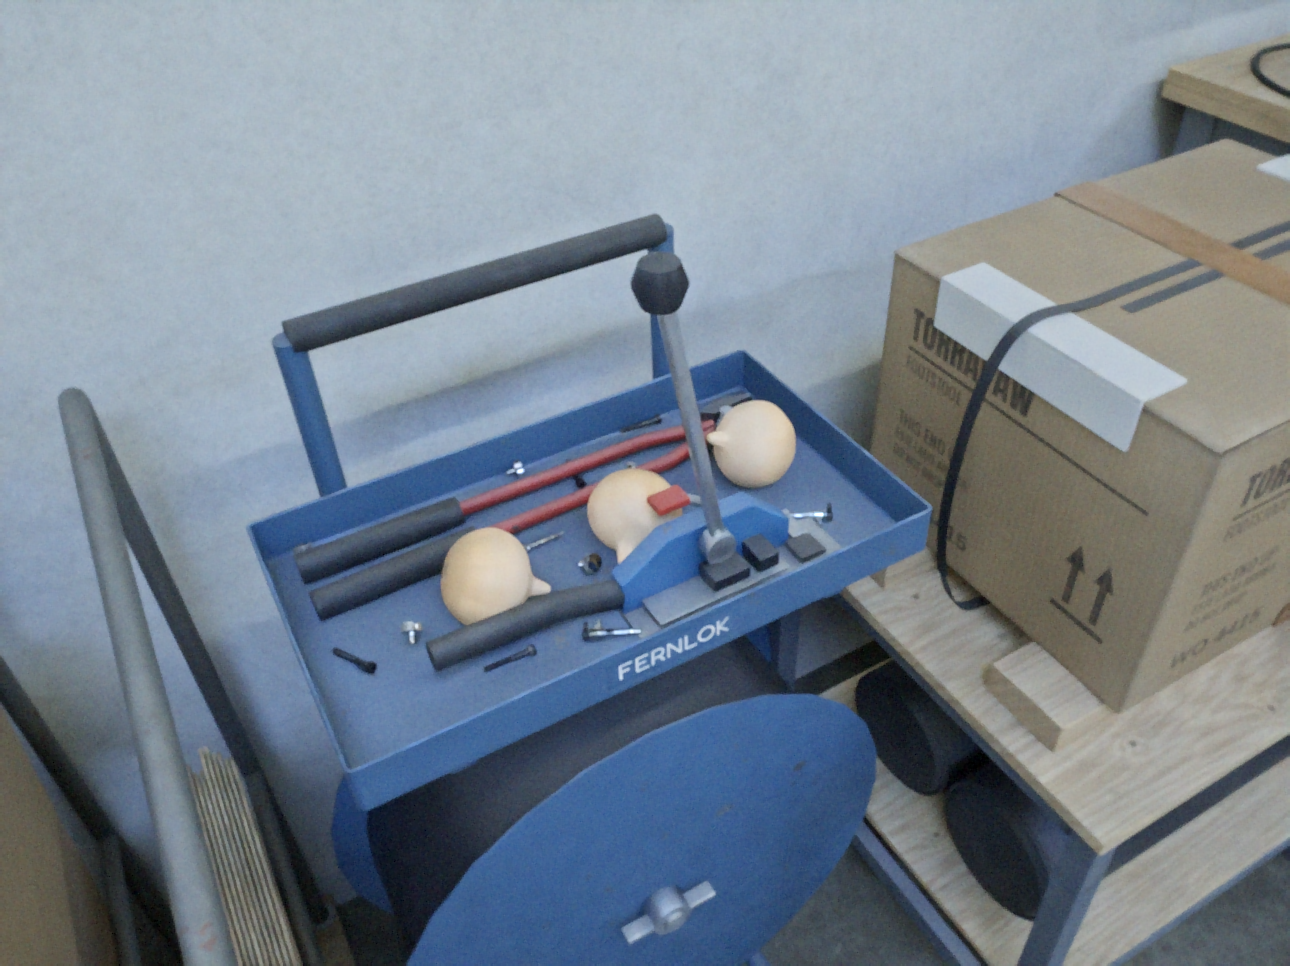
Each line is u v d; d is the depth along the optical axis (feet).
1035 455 2.988
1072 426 2.823
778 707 3.142
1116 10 4.161
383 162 3.030
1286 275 3.011
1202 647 3.087
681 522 2.575
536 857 2.937
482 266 2.733
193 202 2.831
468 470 2.994
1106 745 3.148
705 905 3.645
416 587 2.727
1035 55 4.078
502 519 2.917
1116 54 4.301
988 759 4.342
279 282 3.074
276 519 2.763
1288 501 2.793
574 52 3.133
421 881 3.126
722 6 3.292
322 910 4.511
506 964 3.185
